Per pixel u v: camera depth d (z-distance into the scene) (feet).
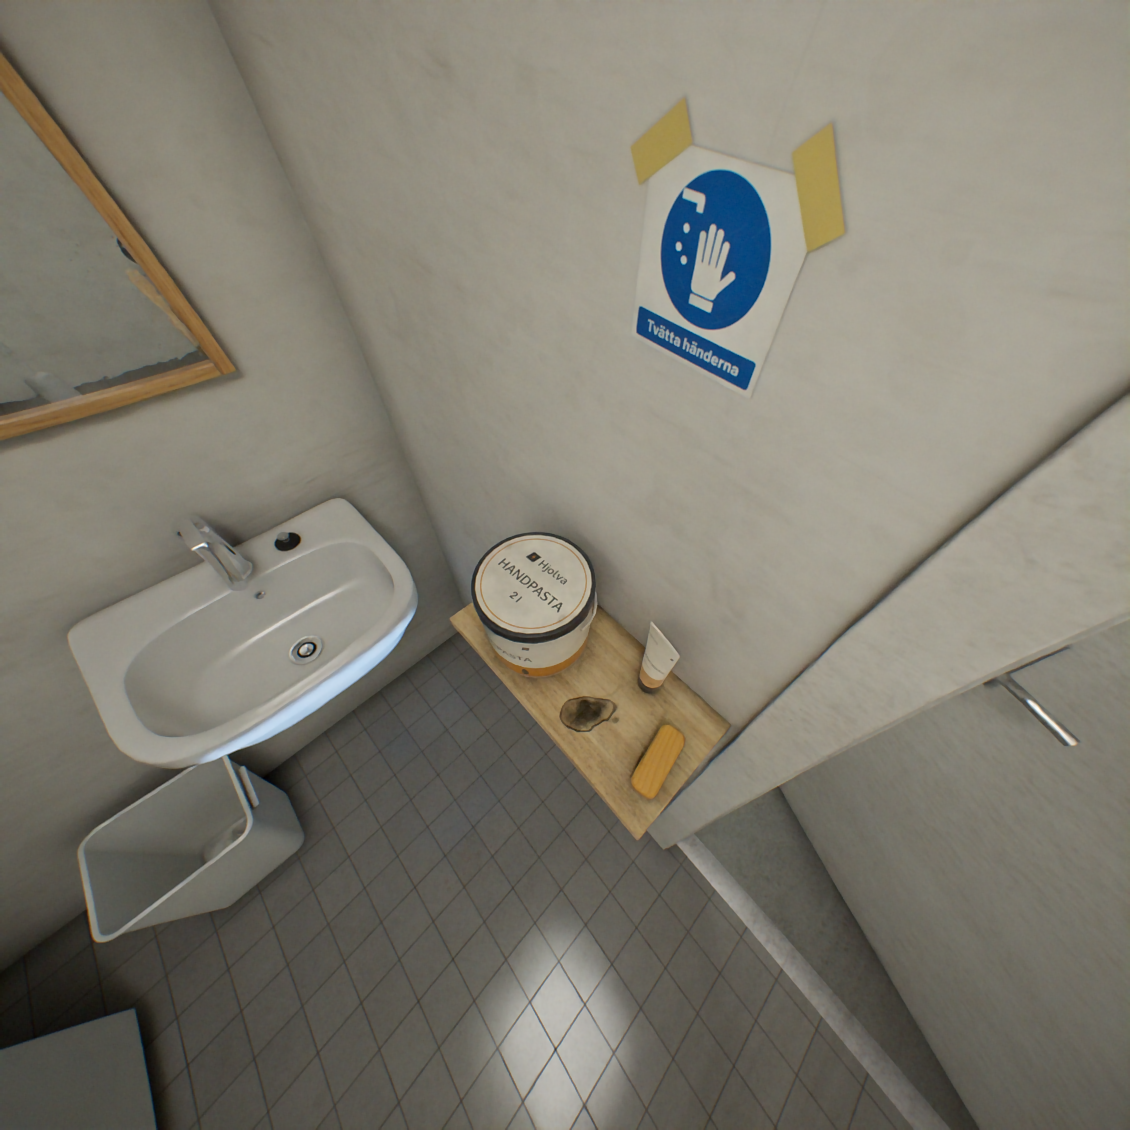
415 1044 4.122
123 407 2.568
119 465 2.700
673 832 4.070
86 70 2.011
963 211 0.755
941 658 1.146
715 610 1.781
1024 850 2.792
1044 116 0.675
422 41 1.350
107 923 3.716
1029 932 2.954
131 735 2.644
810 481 1.167
